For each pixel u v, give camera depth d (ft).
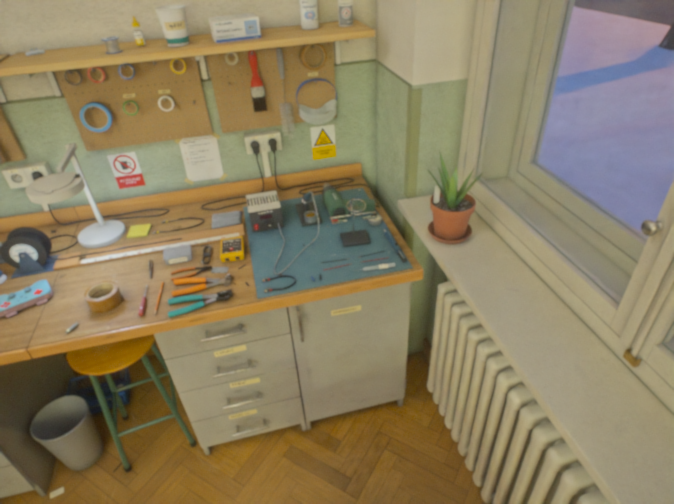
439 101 5.143
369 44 5.867
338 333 5.483
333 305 5.199
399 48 5.126
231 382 5.516
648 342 3.273
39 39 4.985
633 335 3.365
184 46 4.815
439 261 4.783
